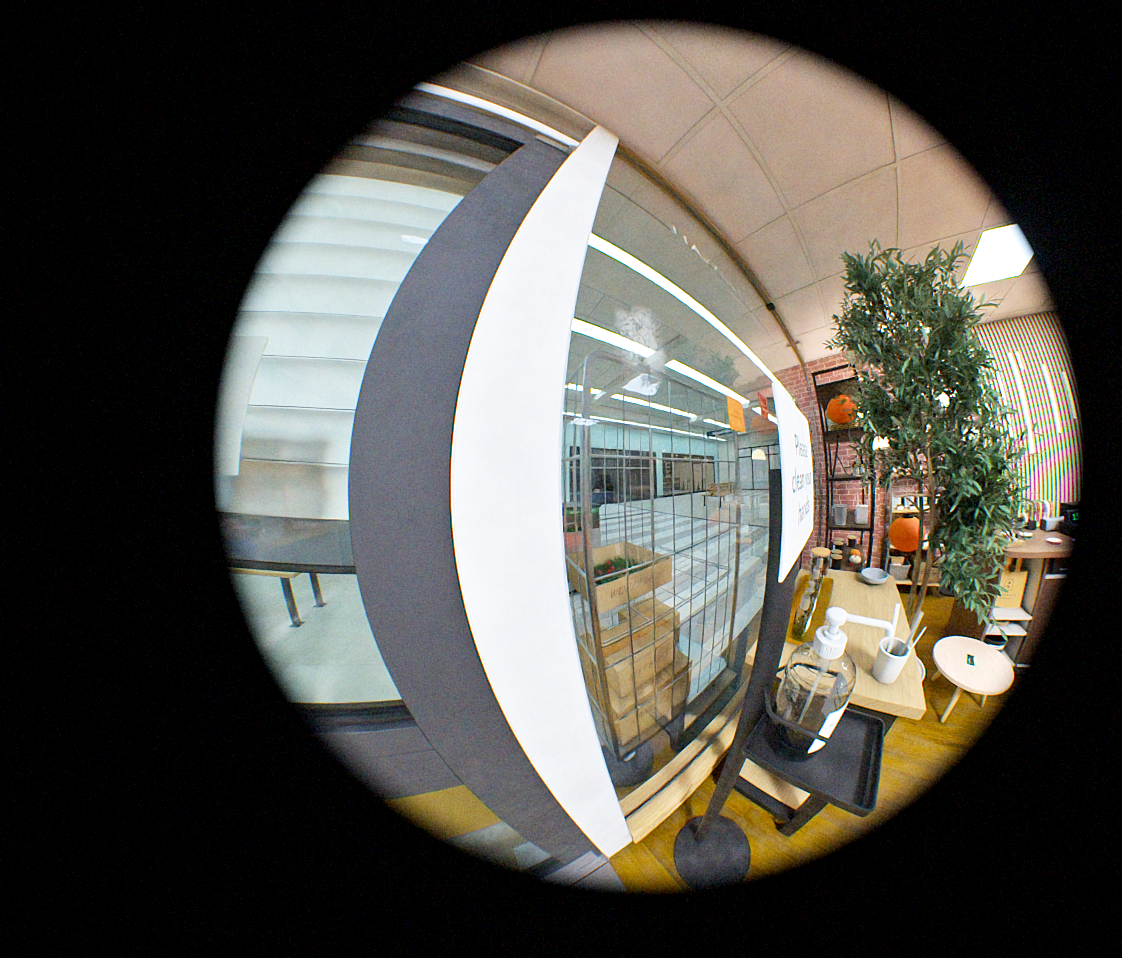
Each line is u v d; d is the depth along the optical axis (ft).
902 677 0.380
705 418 29.085
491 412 0.492
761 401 2.209
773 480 0.584
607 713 1.227
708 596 5.883
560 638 0.530
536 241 0.558
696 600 5.722
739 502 2.952
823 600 1.396
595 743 0.480
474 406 0.461
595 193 0.755
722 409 26.720
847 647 0.794
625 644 2.089
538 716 0.397
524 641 0.456
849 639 0.852
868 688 0.448
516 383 0.541
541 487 0.573
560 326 0.638
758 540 10.803
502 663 0.394
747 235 2.403
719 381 18.427
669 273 6.371
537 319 0.582
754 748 0.335
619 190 1.748
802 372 6.643
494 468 0.490
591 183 0.736
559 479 0.617
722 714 1.931
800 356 6.008
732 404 1.671
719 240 2.593
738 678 2.633
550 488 0.591
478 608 0.399
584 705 0.512
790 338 5.133
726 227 2.321
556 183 0.585
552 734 0.397
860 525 3.136
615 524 16.839
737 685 2.474
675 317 8.987
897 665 0.407
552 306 0.617
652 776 1.031
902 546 1.876
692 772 0.911
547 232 0.585
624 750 1.231
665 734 1.686
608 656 1.868
